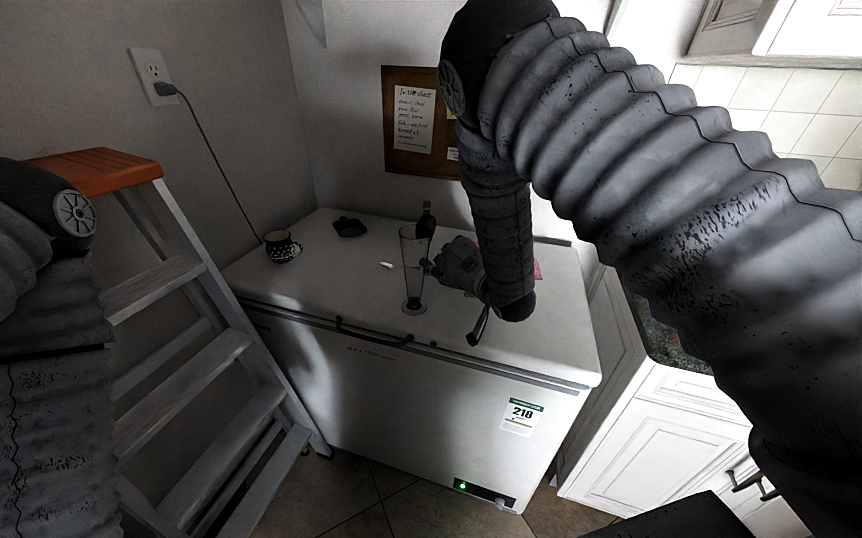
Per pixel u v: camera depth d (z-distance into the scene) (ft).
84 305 1.021
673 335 2.245
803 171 0.464
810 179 0.464
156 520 2.235
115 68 2.213
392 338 2.665
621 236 0.584
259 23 3.239
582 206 0.640
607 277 3.590
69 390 0.973
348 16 3.326
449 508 3.845
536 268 3.266
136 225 2.340
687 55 2.650
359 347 2.834
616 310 3.126
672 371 2.320
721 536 0.433
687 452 2.701
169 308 2.920
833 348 0.403
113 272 2.440
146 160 2.101
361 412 3.477
